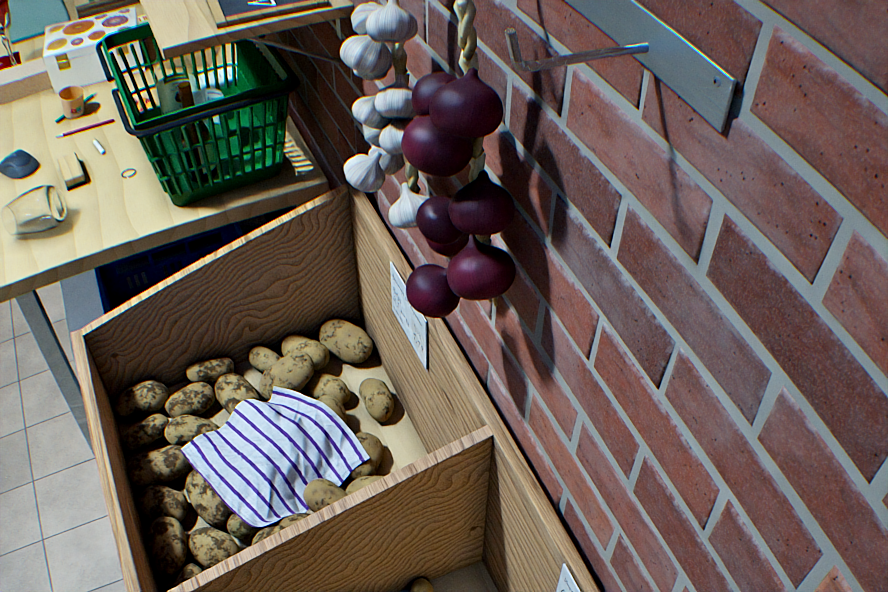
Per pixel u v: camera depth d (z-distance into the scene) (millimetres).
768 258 548
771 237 533
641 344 759
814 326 529
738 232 565
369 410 1556
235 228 2146
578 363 906
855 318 487
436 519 1267
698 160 570
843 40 397
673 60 536
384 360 1613
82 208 1597
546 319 942
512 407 1150
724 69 495
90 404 1345
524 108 786
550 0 654
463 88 709
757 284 569
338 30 1247
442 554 1364
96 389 1397
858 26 383
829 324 515
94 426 1322
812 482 593
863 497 545
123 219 1573
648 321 731
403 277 1293
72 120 1778
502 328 1077
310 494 1401
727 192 556
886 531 533
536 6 679
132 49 1594
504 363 1119
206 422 1509
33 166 1665
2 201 1625
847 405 527
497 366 1149
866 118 407
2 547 2067
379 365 1650
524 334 1017
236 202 1590
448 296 970
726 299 611
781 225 518
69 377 1780
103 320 1425
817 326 526
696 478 754
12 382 2342
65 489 2154
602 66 630
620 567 993
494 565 1375
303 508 1482
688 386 711
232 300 1511
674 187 613
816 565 626
